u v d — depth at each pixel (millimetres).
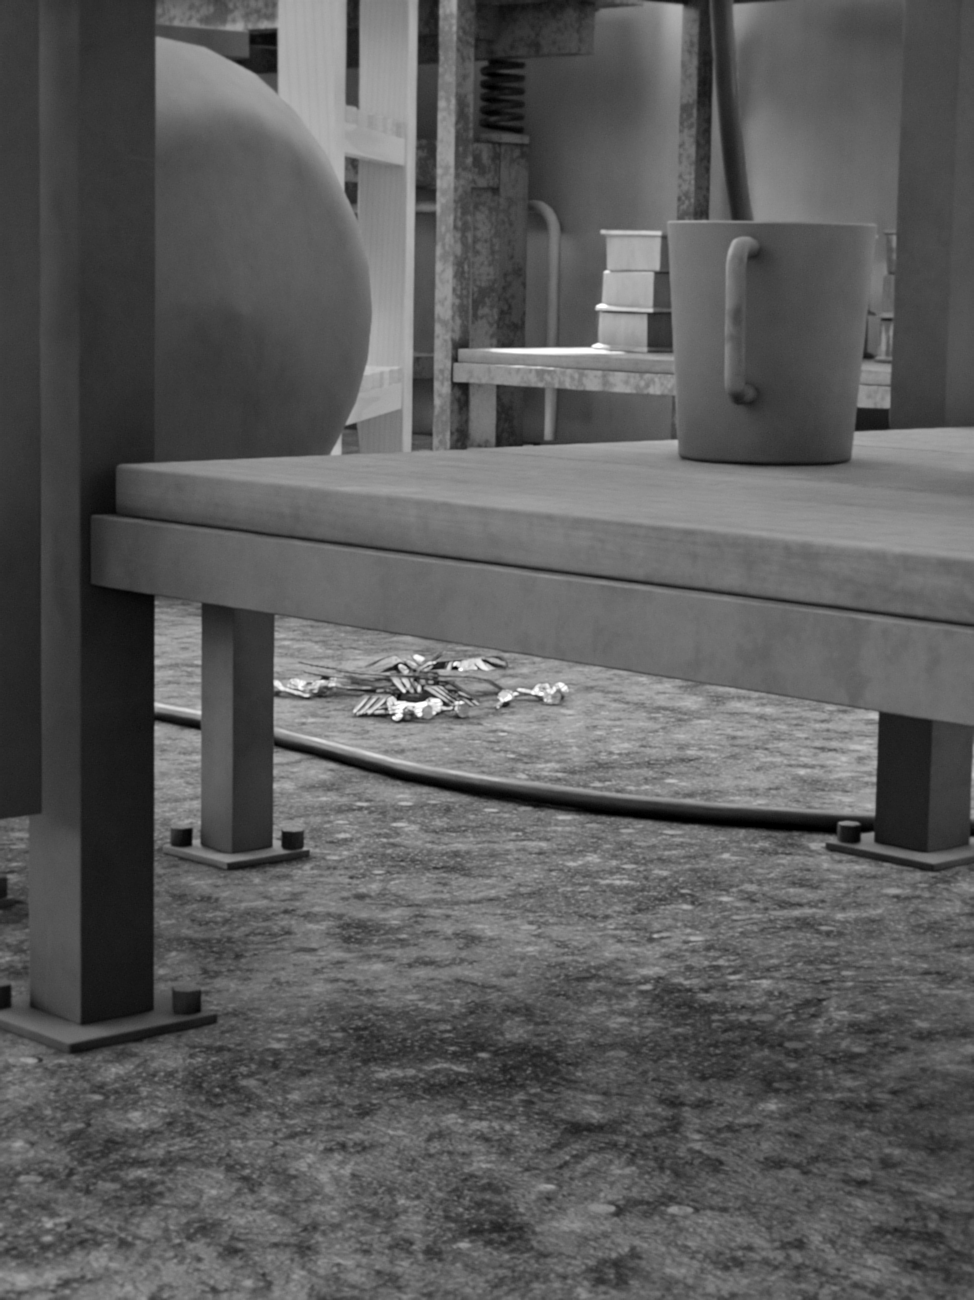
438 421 4588
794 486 1155
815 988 1349
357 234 1494
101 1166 1066
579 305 5261
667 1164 1081
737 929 1466
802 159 4844
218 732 1606
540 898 1530
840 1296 945
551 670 2388
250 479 1146
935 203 1601
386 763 1882
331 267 1473
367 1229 1002
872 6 4708
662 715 2160
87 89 1191
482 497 1074
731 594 961
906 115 1611
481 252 5129
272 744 1617
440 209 4544
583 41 4954
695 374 1282
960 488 1160
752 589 952
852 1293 948
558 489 1118
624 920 1482
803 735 2079
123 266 1213
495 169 5072
